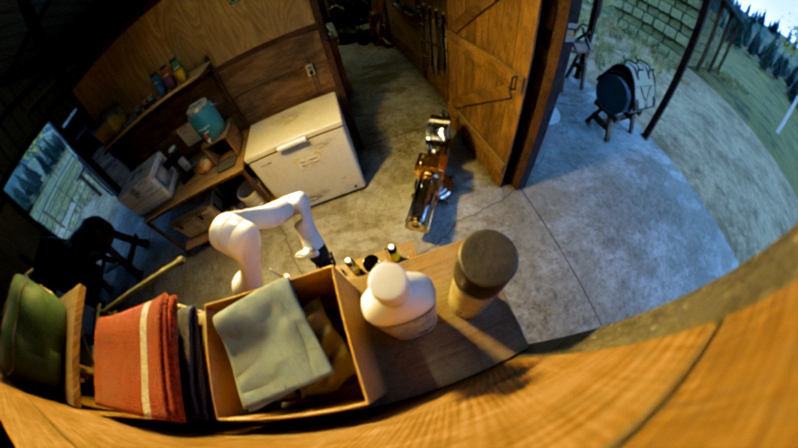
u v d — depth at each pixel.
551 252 1.892
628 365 0.083
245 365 0.257
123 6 1.689
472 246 0.249
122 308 1.882
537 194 2.211
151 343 0.215
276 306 0.295
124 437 0.078
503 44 1.368
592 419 0.061
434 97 3.199
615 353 0.111
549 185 2.251
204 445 0.139
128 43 0.853
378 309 0.226
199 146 1.914
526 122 1.739
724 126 2.599
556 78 1.273
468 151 2.588
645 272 1.621
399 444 0.130
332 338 0.306
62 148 15.863
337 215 2.324
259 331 0.279
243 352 0.267
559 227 2.001
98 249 1.537
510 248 0.242
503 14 1.209
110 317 0.239
